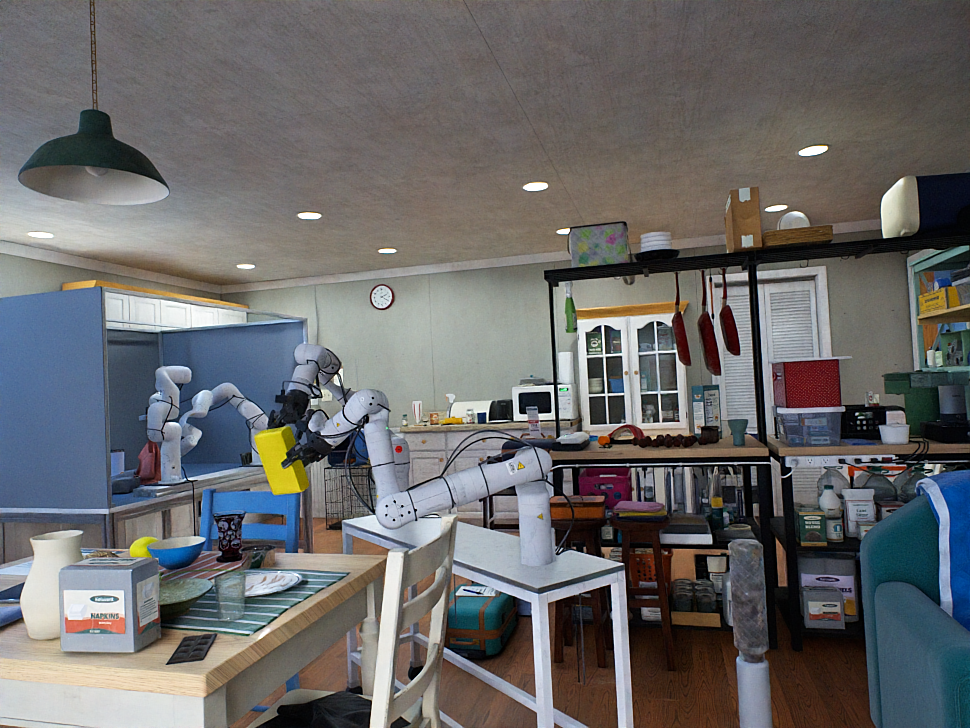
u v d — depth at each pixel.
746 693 1.263
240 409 4.086
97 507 2.997
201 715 1.163
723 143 3.398
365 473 6.506
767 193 4.387
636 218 4.897
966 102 3.016
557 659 2.918
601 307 5.558
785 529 2.933
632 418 5.528
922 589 1.958
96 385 3.010
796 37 2.355
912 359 5.260
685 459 3.067
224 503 2.303
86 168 1.704
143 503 3.176
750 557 1.260
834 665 2.763
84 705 1.256
